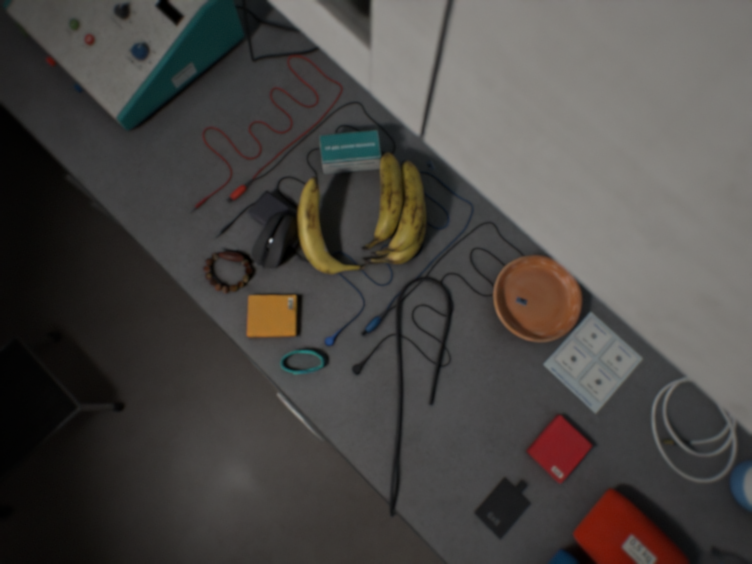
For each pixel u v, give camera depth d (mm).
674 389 1029
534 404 1015
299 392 1008
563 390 1022
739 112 220
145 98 1061
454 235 1086
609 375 1028
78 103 1129
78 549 1755
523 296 1051
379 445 990
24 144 2066
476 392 1017
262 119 1132
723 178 250
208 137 1120
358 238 1079
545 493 980
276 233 1017
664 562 915
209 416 1858
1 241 1978
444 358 1030
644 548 916
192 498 1798
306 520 1792
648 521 937
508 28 282
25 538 1758
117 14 1036
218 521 1784
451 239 1084
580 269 412
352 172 1111
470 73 334
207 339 1917
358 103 1146
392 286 1059
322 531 1786
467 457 990
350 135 1070
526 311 1045
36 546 1754
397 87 416
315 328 1036
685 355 391
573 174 331
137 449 1828
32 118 1118
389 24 361
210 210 1084
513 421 1007
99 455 1820
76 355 1893
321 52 1172
